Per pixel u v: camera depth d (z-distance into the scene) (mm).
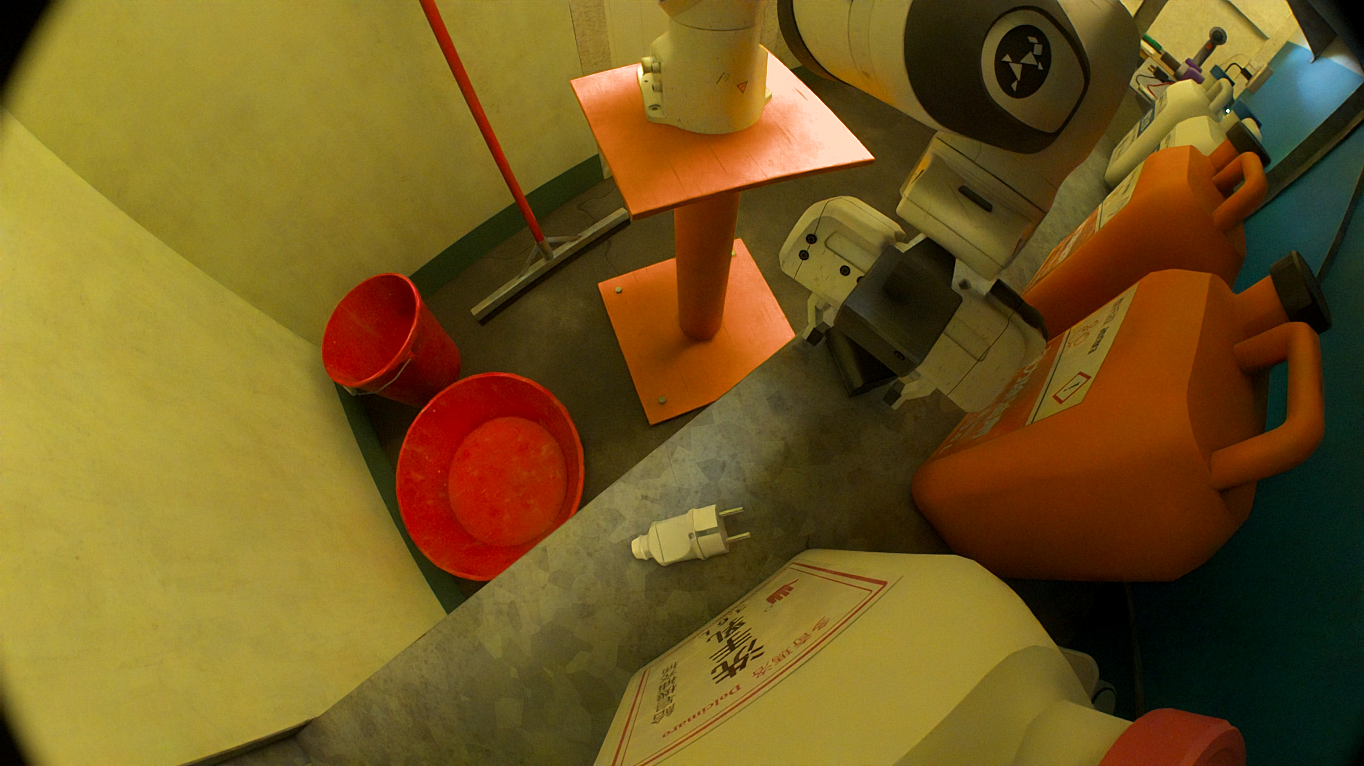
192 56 269
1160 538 120
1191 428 103
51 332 157
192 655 220
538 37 751
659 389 1061
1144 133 368
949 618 104
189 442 372
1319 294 70
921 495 298
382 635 554
